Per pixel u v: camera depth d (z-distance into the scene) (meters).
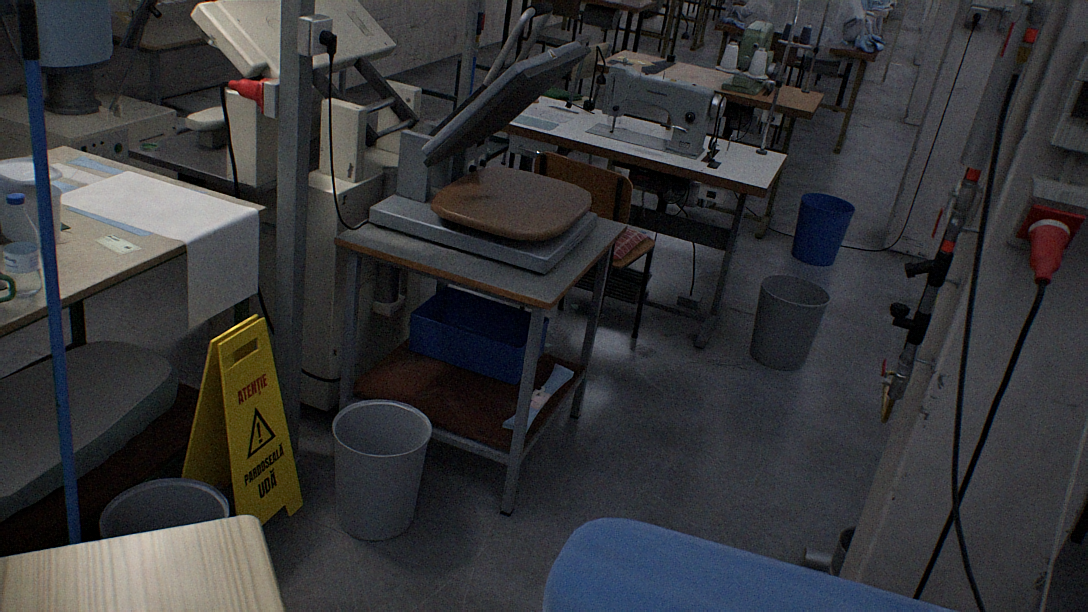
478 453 2.746
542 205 2.726
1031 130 1.643
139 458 2.478
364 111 2.781
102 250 2.168
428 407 2.853
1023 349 1.780
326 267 2.869
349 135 2.794
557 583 1.309
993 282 1.756
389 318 3.328
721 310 4.173
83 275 2.048
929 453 1.921
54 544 2.185
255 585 1.435
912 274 1.832
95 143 3.637
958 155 5.058
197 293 2.352
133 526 2.304
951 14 8.040
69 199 2.393
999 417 1.842
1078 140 1.558
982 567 1.968
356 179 2.850
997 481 1.890
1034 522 1.892
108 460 2.454
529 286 2.511
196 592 1.406
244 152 2.608
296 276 2.608
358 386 2.902
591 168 3.328
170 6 4.718
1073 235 1.622
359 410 2.667
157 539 1.492
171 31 4.249
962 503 1.933
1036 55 1.775
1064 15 1.599
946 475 1.924
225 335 2.332
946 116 5.011
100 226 2.280
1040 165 1.657
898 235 5.322
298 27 2.287
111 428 2.453
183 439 2.576
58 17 3.545
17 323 1.858
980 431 1.866
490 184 2.825
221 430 2.538
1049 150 1.644
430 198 2.828
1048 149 1.644
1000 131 1.605
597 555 1.370
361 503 2.543
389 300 3.164
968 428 1.873
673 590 1.327
